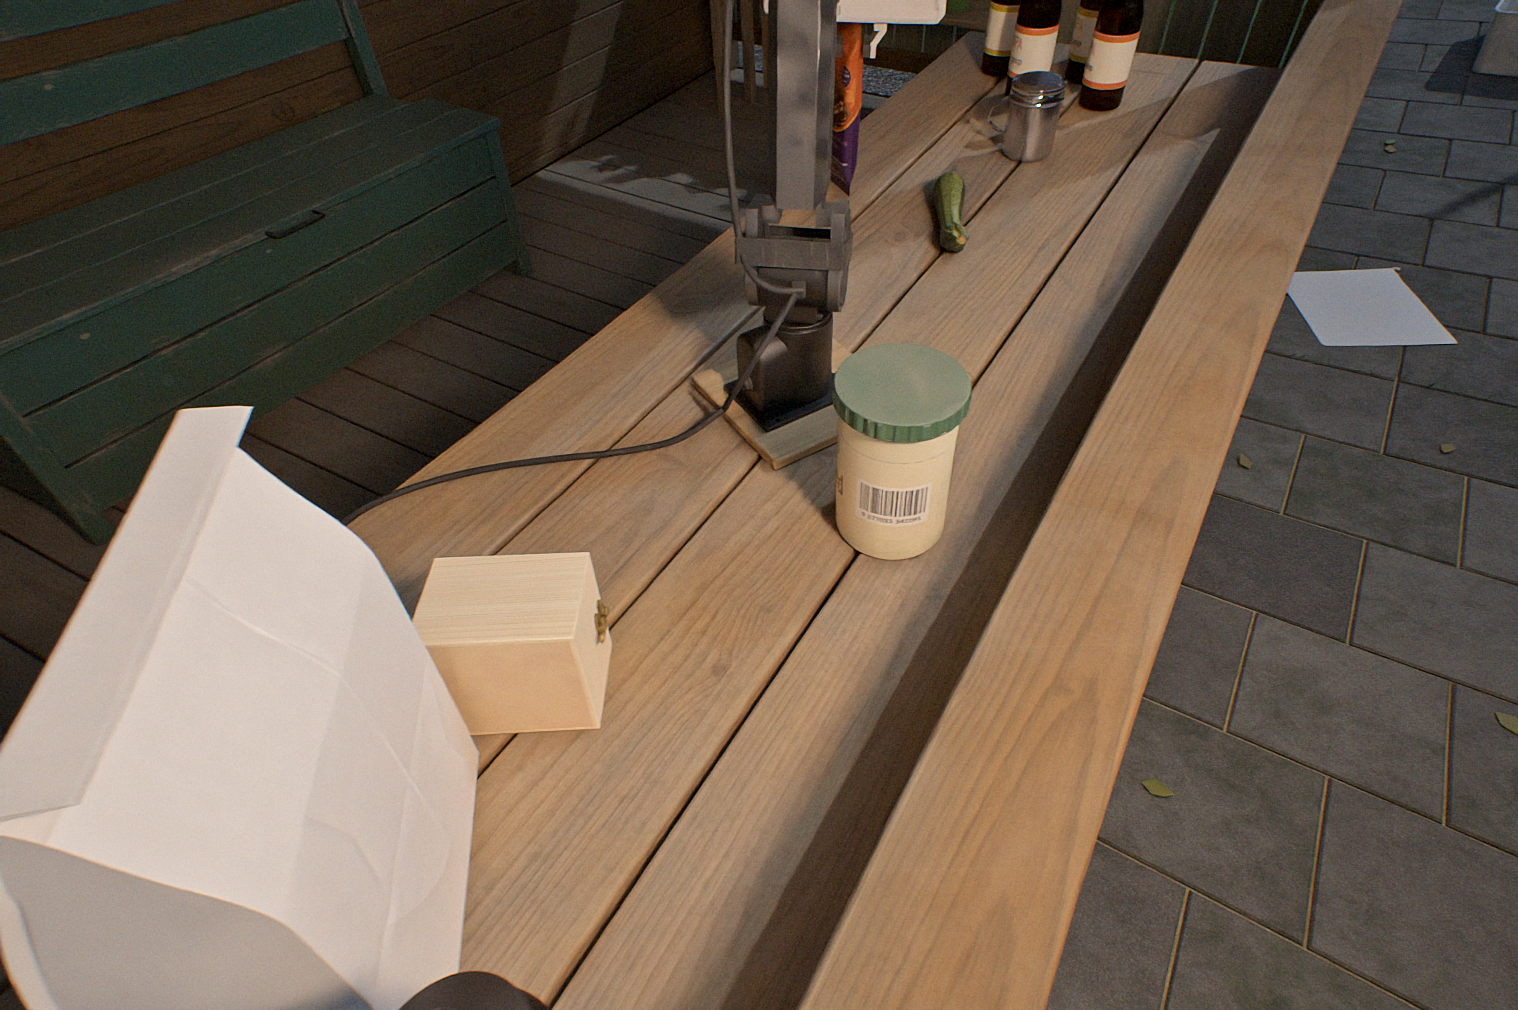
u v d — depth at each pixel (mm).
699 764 584
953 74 1462
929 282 1011
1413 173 3023
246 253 1989
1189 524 579
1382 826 1445
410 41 2667
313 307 2161
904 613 670
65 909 298
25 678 1707
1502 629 1712
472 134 2370
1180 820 1450
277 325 2100
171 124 2217
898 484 648
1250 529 1903
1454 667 1653
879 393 631
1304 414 2168
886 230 1102
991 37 1413
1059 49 1523
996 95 1395
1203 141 1248
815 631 659
